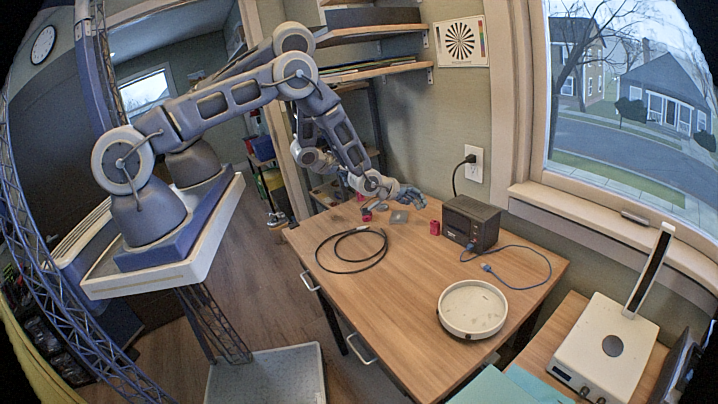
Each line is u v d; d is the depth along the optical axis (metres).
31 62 0.684
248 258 2.376
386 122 1.168
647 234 0.424
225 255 2.472
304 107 0.585
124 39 2.204
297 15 1.452
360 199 1.139
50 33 0.723
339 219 1.045
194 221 0.496
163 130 0.401
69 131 1.050
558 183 0.650
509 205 0.766
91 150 1.177
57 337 0.979
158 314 1.688
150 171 0.399
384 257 0.811
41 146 0.934
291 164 1.977
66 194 1.127
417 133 1.028
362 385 1.240
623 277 0.504
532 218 0.707
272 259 2.311
